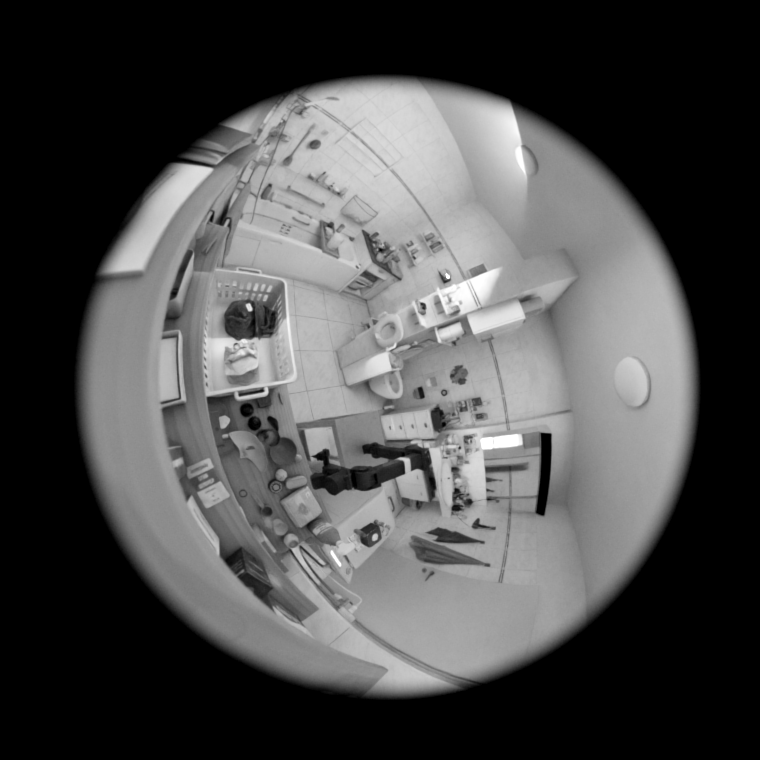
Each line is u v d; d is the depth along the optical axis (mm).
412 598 711
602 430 571
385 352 1548
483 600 493
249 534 181
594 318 503
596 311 460
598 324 481
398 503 2245
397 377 2153
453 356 1979
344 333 2171
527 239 865
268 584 116
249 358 479
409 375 2420
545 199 329
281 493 528
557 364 1215
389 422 2280
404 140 488
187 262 132
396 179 989
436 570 949
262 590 100
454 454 2031
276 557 306
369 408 2251
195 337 185
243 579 92
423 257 1874
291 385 1467
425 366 2242
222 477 187
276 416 608
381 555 1290
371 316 2711
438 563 1124
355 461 839
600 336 493
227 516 165
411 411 2094
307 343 1692
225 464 395
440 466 1776
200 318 192
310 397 1608
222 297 424
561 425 1174
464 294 1021
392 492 2207
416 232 1918
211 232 172
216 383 428
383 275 2072
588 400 775
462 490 1890
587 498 622
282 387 656
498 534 1206
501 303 904
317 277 1734
